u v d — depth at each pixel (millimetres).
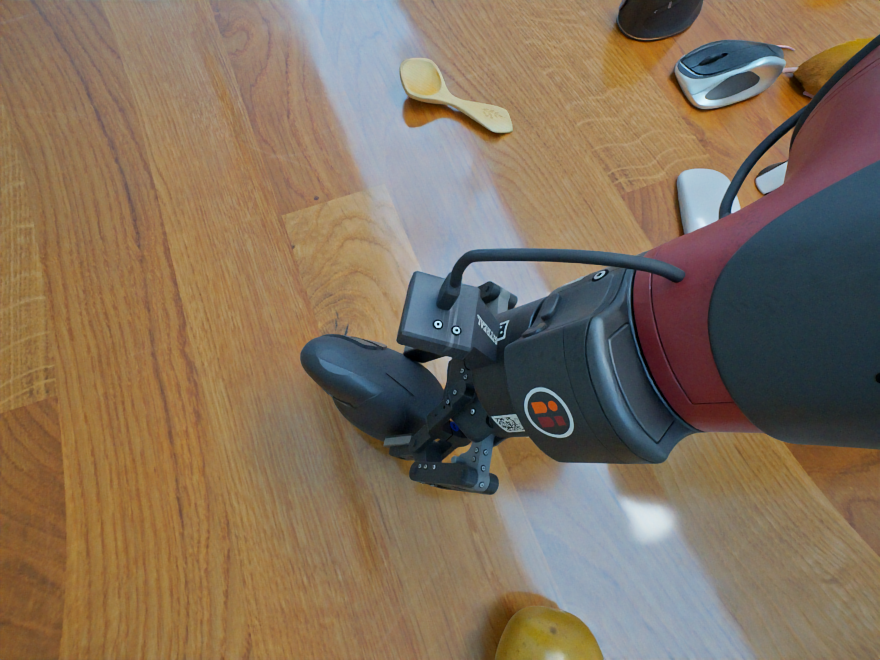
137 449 448
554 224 539
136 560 416
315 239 531
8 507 433
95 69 615
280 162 568
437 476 297
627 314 197
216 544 420
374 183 559
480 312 247
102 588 410
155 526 425
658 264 180
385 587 408
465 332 235
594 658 339
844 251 144
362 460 445
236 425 456
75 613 405
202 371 475
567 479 441
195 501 432
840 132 189
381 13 659
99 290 507
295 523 426
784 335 153
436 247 528
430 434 317
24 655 399
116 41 632
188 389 469
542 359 200
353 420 387
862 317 141
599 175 564
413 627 398
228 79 614
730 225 183
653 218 543
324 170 565
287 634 396
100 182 556
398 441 349
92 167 563
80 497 434
